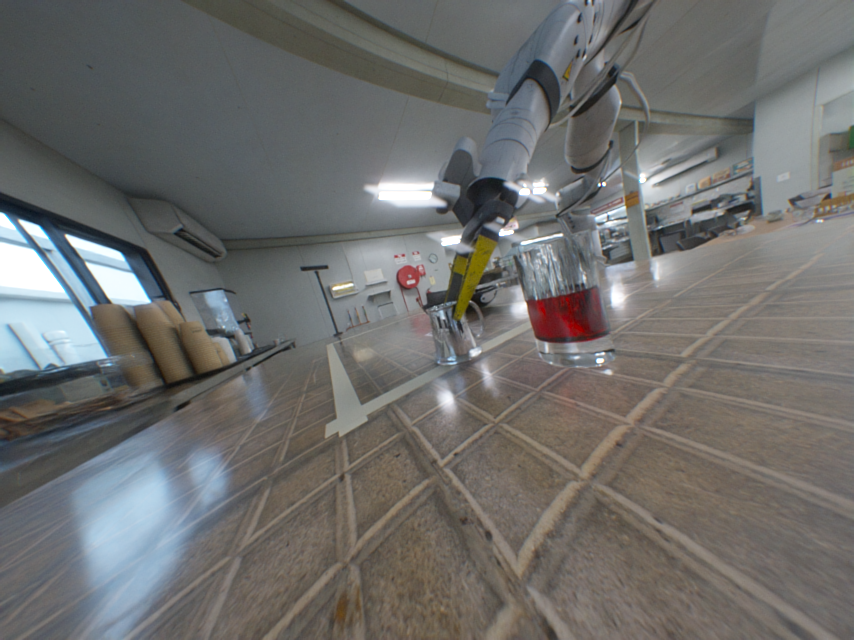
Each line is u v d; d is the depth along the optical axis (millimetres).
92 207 1791
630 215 3482
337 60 1370
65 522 201
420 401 185
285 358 864
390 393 219
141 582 119
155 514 163
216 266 3238
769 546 72
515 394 156
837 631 62
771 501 80
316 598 83
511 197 302
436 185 253
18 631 127
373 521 98
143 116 1615
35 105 1557
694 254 537
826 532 74
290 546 102
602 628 62
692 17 2293
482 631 65
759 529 75
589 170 624
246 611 89
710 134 5248
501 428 127
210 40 1332
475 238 241
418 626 69
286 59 1435
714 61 3042
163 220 2213
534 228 9010
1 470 463
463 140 233
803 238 417
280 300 3557
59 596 134
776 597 65
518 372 186
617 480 89
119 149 1804
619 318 251
